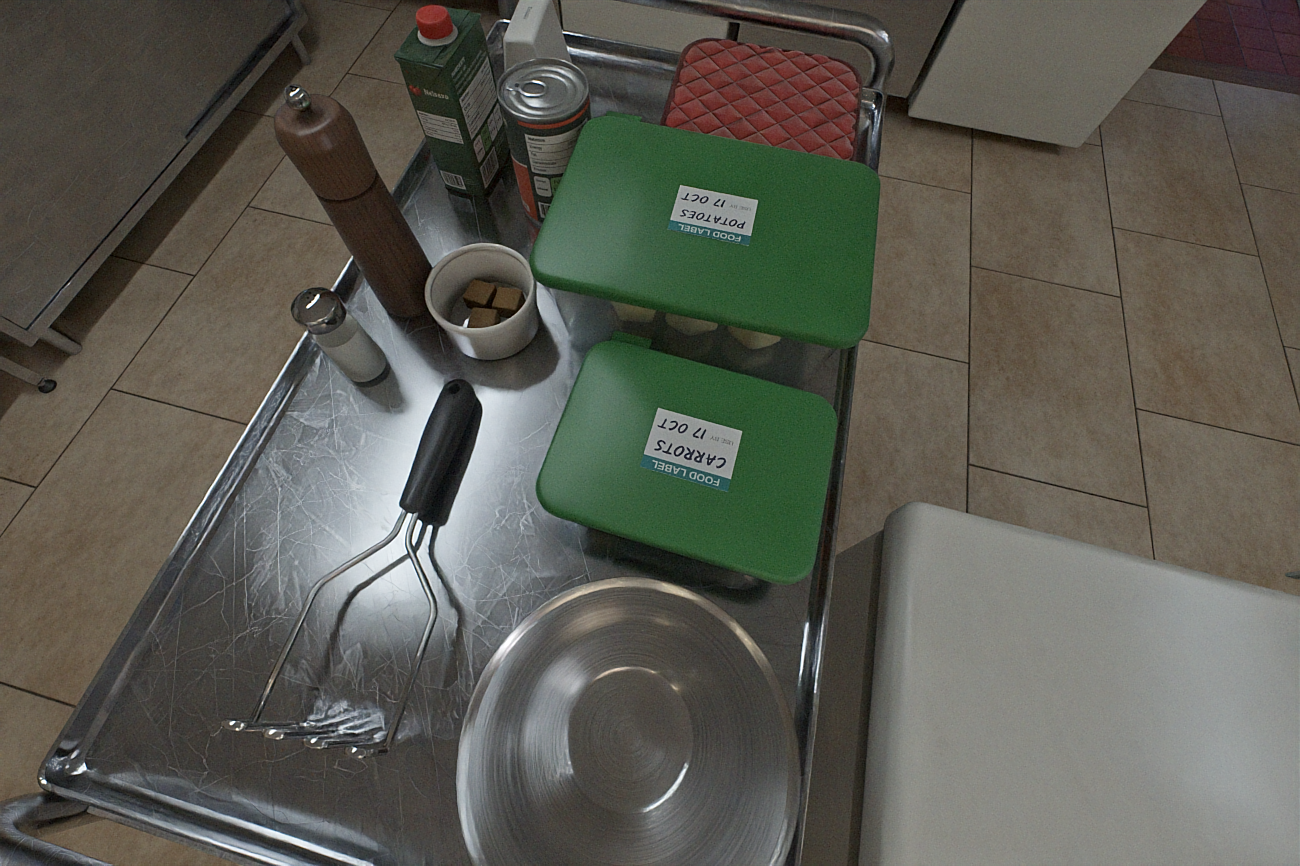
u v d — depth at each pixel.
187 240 1.635
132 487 1.323
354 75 1.955
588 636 0.335
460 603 0.367
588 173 0.393
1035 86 1.665
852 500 1.349
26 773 1.083
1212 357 1.543
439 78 0.412
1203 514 1.353
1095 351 1.542
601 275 0.356
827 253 0.368
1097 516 1.345
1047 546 0.442
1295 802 0.374
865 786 0.410
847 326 0.344
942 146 1.870
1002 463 1.397
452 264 0.434
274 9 1.777
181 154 1.575
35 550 1.258
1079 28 1.512
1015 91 1.691
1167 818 0.368
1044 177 1.820
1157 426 1.450
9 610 1.204
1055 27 1.524
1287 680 0.405
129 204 1.476
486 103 0.470
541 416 0.424
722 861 0.276
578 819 0.309
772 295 0.352
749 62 0.531
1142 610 0.423
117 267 1.589
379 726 0.336
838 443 0.414
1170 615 0.422
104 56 1.342
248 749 0.330
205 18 1.573
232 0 1.637
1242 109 1.983
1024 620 0.418
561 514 0.329
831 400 0.436
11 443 1.362
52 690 1.143
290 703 0.341
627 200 0.383
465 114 0.445
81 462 1.346
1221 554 1.313
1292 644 0.416
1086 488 1.374
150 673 0.346
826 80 0.522
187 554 0.371
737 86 0.516
